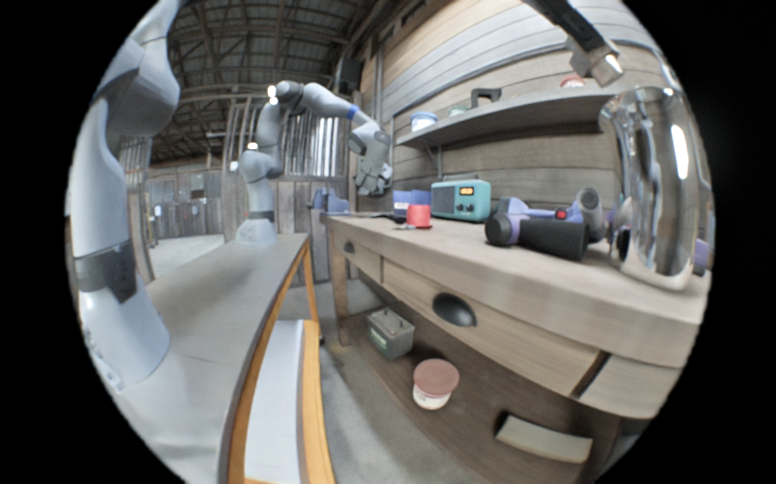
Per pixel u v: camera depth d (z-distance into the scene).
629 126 0.061
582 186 0.397
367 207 1.821
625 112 0.058
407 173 1.246
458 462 0.219
